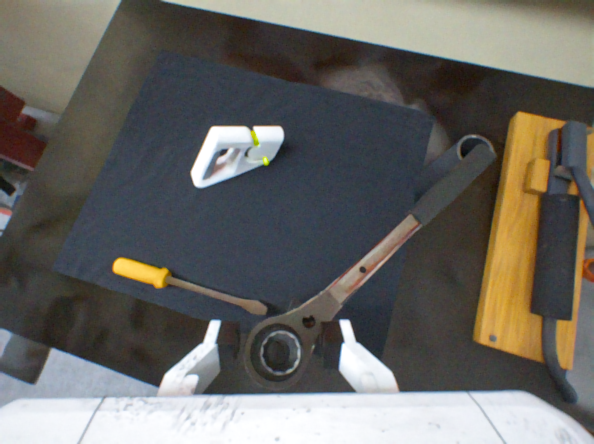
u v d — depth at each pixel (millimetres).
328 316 157
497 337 322
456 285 353
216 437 86
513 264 337
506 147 381
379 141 398
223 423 90
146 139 420
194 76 438
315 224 378
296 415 93
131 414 92
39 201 410
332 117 410
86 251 389
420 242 367
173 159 410
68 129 433
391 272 359
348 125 406
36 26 787
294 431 88
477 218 369
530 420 93
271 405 96
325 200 384
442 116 402
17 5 725
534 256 338
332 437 87
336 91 418
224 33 454
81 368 1177
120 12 475
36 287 384
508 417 94
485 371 331
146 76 445
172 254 381
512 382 327
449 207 374
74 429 88
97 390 1155
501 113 398
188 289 353
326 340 134
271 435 87
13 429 87
